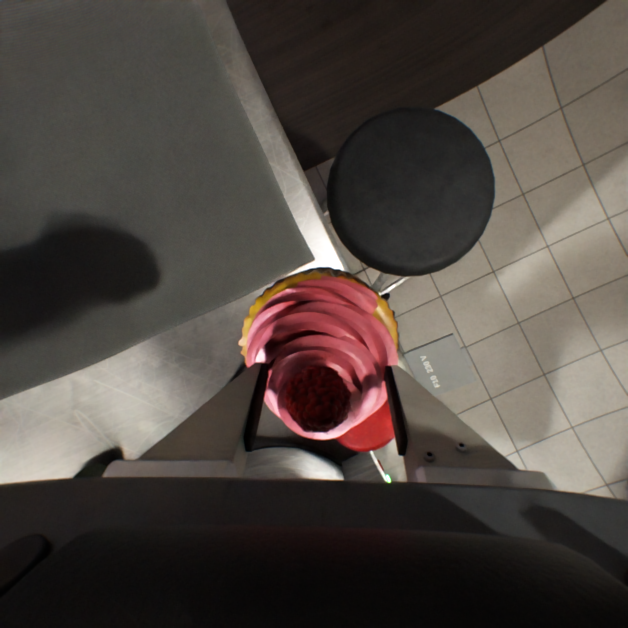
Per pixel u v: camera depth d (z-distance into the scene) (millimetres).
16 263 376
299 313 128
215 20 393
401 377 121
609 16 1335
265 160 373
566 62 1333
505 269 1331
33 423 390
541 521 59
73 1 378
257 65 1309
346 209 701
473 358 1330
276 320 139
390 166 701
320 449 397
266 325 138
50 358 370
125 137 379
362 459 373
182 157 377
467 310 1329
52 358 370
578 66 1334
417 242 703
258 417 113
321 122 1315
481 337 1330
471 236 707
